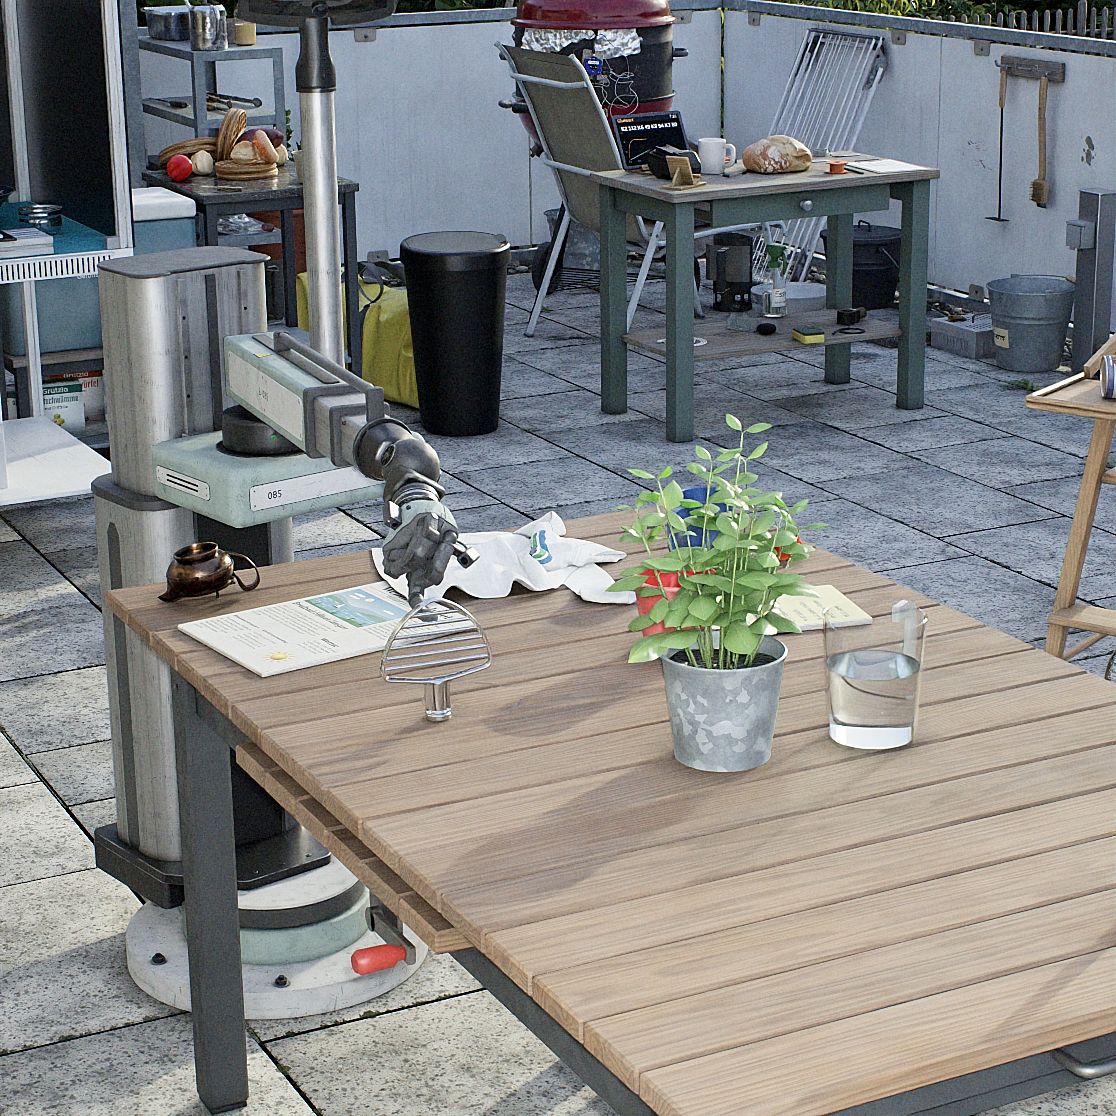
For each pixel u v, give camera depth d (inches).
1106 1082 137.13
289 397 132.26
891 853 96.28
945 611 125.12
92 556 237.59
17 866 167.51
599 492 257.37
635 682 115.56
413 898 97.38
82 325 261.04
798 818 99.74
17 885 164.47
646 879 94.25
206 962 132.21
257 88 357.40
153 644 123.60
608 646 120.59
